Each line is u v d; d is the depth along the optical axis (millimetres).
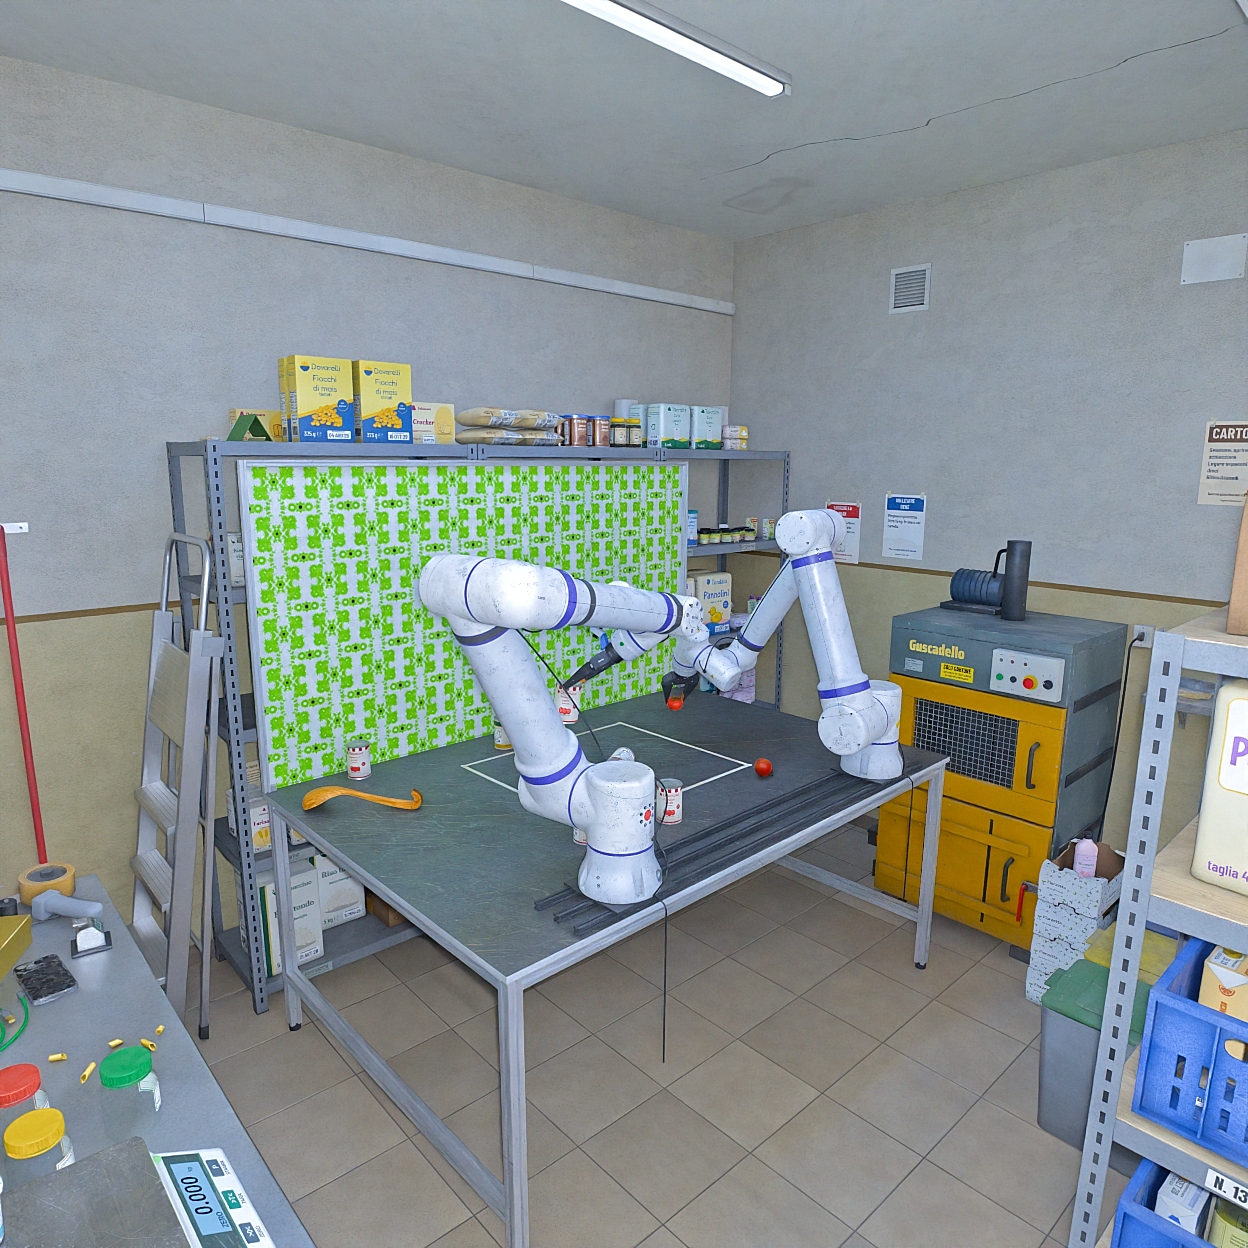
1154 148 3019
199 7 2124
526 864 2158
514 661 1794
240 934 3119
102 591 2734
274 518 2516
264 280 2934
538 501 3186
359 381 2784
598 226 3873
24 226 2452
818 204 3805
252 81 2561
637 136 3019
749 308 4466
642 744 3082
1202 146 2910
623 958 3175
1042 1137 2314
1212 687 3095
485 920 1892
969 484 3700
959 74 2486
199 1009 2837
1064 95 2609
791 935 3338
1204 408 3011
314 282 3051
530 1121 2374
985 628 3143
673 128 2942
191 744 2533
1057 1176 2182
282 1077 2528
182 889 2572
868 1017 2837
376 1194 2122
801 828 2383
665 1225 2045
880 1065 2606
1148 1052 1251
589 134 3003
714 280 4429
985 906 3206
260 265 2918
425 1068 2580
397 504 2788
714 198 3737
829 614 2550
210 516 2517
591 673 2305
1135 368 3161
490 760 2904
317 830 2340
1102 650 3088
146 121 2621
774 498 4497
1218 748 1204
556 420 3379
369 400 2814
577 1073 2568
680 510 3729
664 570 3712
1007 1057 2638
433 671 2973
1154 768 1179
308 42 2320
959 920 3309
